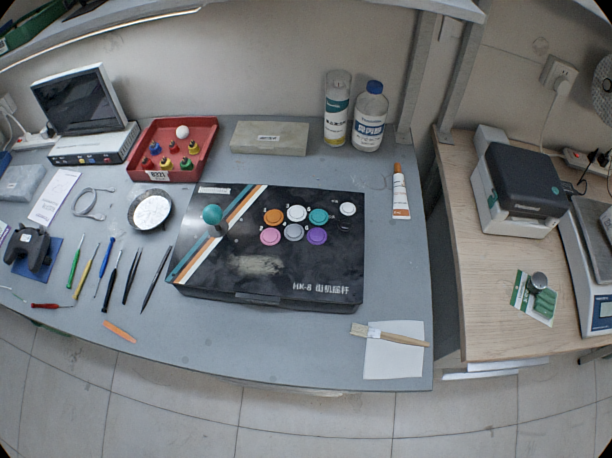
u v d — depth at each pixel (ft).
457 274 1.855
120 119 2.288
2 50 1.184
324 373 1.597
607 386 3.272
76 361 3.850
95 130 2.390
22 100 2.451
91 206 2.167
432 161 2.969
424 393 3.721
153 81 2.425
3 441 2.789
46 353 3.852
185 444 3.367
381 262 1.933
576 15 1.295
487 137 2.197
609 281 1.389
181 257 1.712
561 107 2.054
